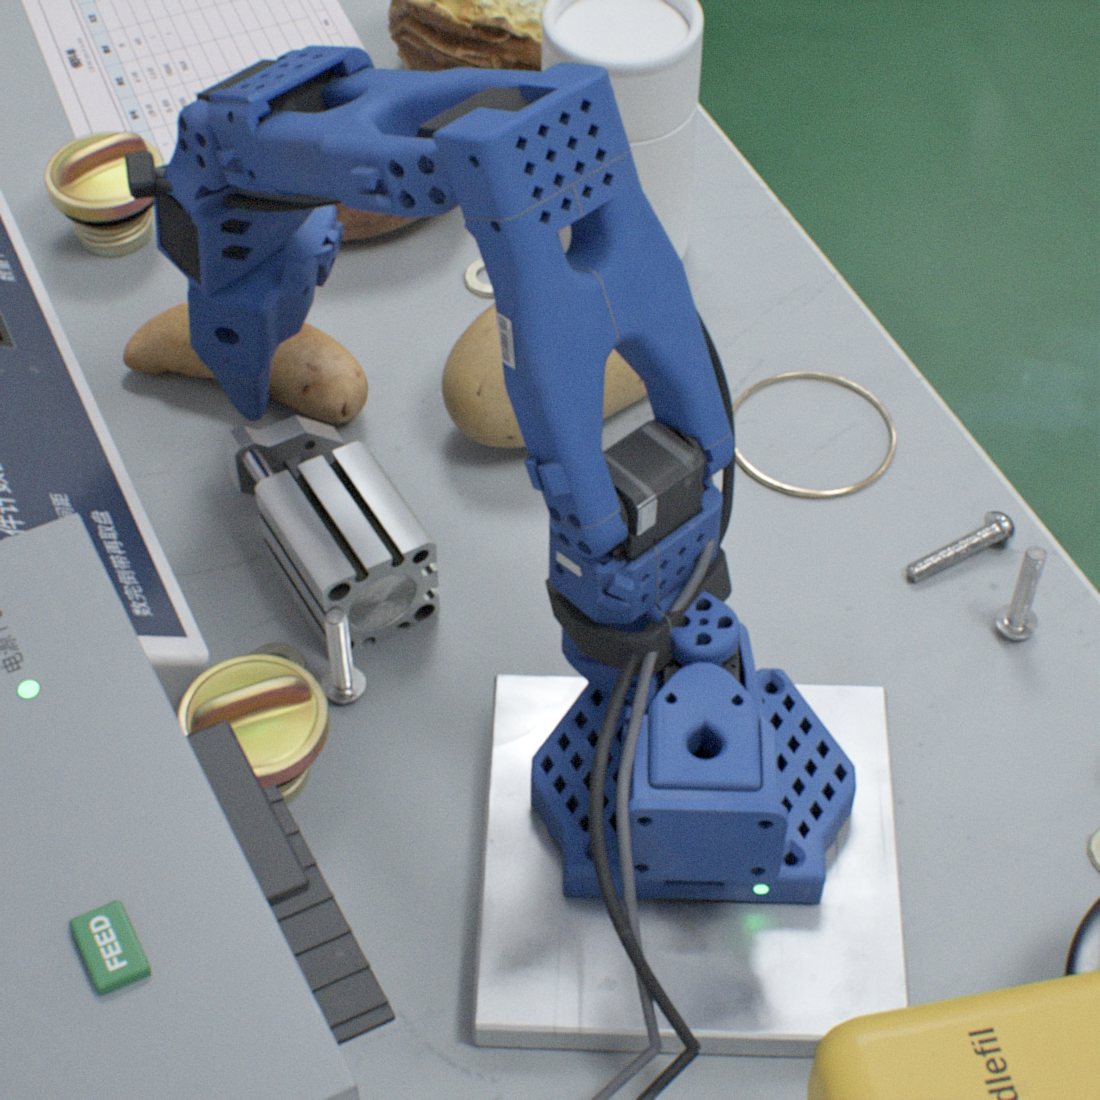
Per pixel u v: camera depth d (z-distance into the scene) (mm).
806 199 2078
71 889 520
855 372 875
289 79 680
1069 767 747
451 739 755
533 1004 670
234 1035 495
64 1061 490
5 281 838
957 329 1960
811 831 692
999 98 2184
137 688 560
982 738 755
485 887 698
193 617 790
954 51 2236
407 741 754
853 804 712
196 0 1042
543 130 587
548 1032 666
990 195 2084
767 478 832
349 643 745
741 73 2209
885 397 865
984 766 748
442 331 890
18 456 758
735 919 690
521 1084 668
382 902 712
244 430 792
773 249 923
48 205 942
